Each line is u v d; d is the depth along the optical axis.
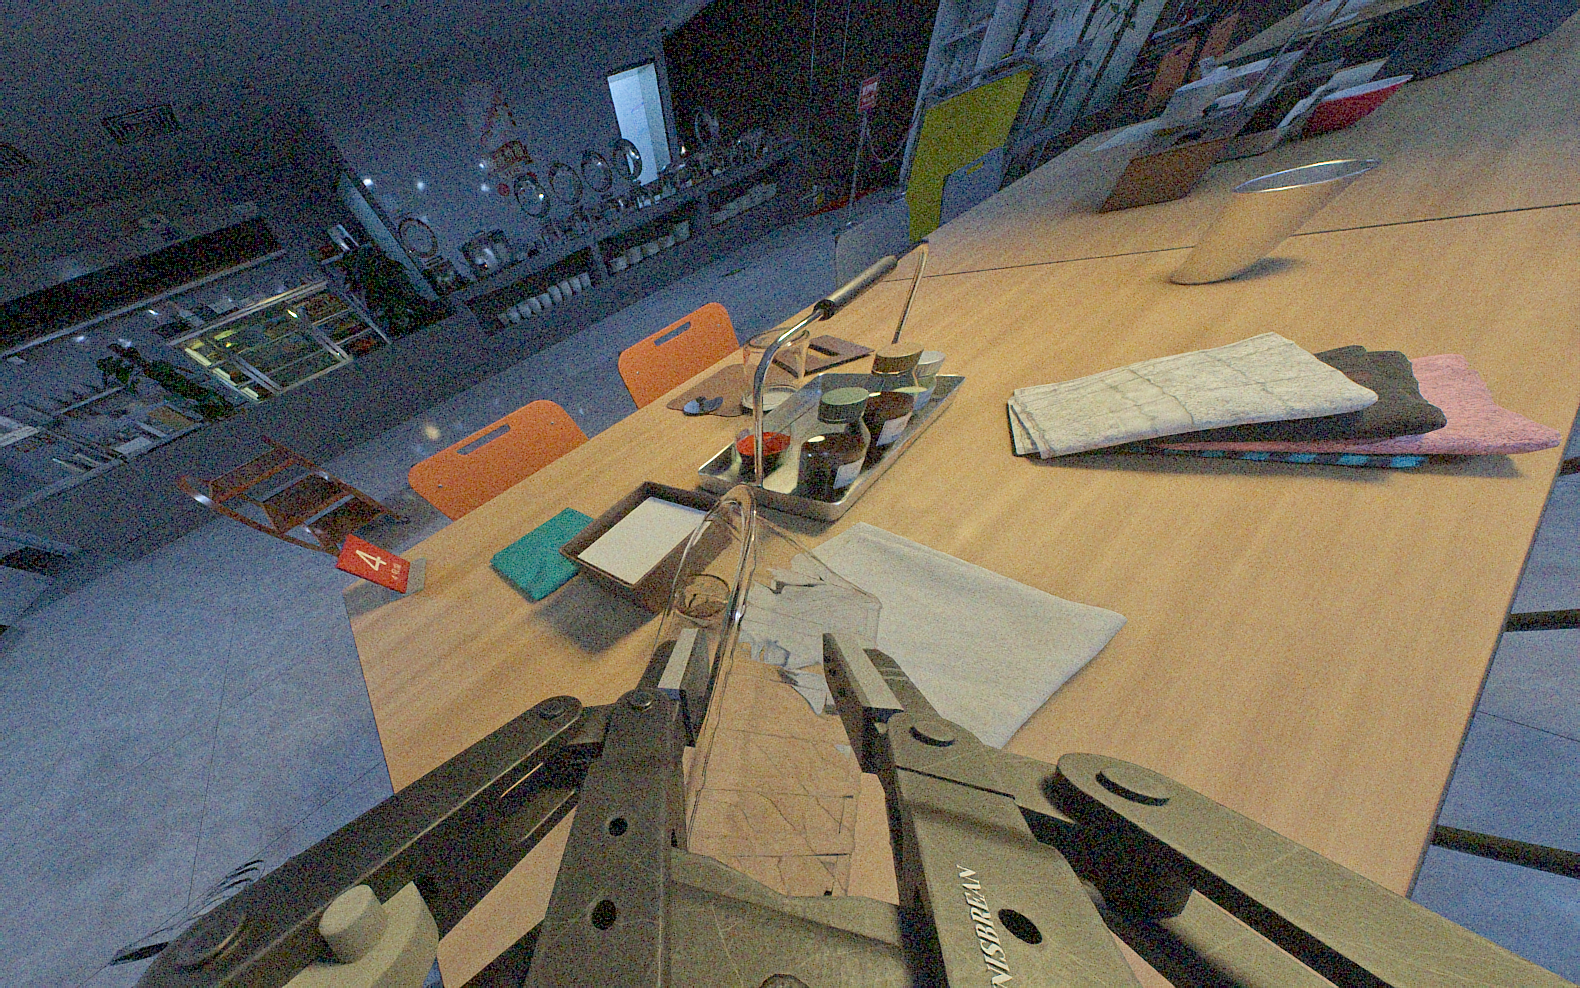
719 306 0.789
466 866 0.053
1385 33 1.035
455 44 3.389
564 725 0.068
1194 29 2.376
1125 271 0.480
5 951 0.987
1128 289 0.450
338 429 3.489
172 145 3.118
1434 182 0.417
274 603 1.901
